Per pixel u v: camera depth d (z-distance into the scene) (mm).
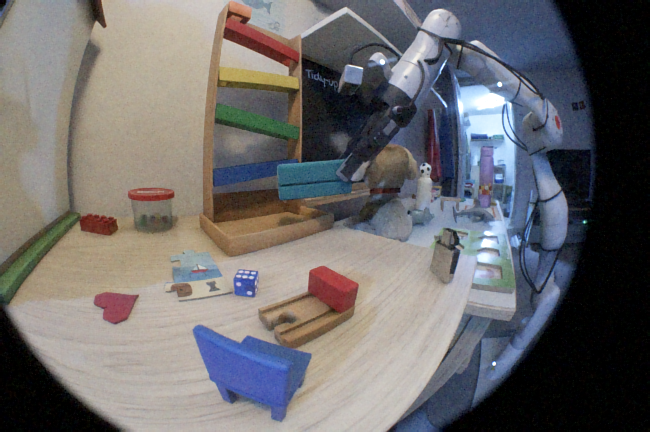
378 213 425
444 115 1449
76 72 218
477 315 127
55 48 124
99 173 303
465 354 114
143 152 360
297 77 417
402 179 437
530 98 144
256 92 508
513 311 74
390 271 180
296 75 419
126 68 326
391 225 387
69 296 73
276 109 542
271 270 201
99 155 303
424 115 1278
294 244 276
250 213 378
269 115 530
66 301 66
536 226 767
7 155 61
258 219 372
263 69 518
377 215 424
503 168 2774
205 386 53
